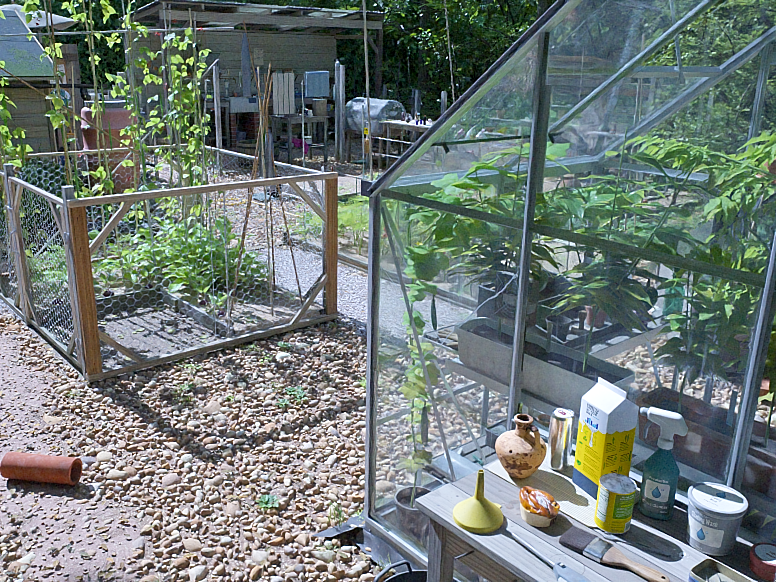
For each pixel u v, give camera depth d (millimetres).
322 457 3404
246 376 4231
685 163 1725
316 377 4268
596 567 1480
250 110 13856
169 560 2673
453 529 1607
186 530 2882
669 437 1585
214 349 4550
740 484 1630
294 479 3218
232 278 5350
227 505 3048
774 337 1609
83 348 4064
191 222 6428
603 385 1690
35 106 7342
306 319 4990
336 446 3505
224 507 3043
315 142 14890
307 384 4176
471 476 1789
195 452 3443
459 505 1632
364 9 4011
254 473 3274
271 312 4933
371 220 2423
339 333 4930
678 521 1633
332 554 2750
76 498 3060
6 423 3642
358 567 2672
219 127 10607
